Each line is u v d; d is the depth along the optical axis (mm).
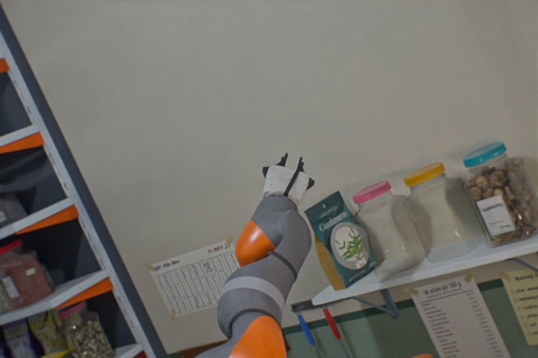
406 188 2546
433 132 2441
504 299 2482
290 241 2016
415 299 2650
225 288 1951
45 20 3167
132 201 3213
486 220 2245
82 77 3154
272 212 2098
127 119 3094
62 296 3213
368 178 2608
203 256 3096
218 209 2987
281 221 2055
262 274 1948
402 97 2460
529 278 2417
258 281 1931
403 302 2679
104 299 3484
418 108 2443
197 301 3186
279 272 1970
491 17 2245
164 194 3109
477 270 2501
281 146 2752
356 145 2595
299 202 2216
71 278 3560
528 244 2169
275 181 2237
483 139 2364
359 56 2495
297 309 2869
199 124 2913
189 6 2780
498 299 2493
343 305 2815
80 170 3319
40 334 3636
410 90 2439
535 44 2204
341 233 2574
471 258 2274
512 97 2281
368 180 2611
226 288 1946
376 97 2506
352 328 2824
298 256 2017
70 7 3076
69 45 3139
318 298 2593
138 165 3136
